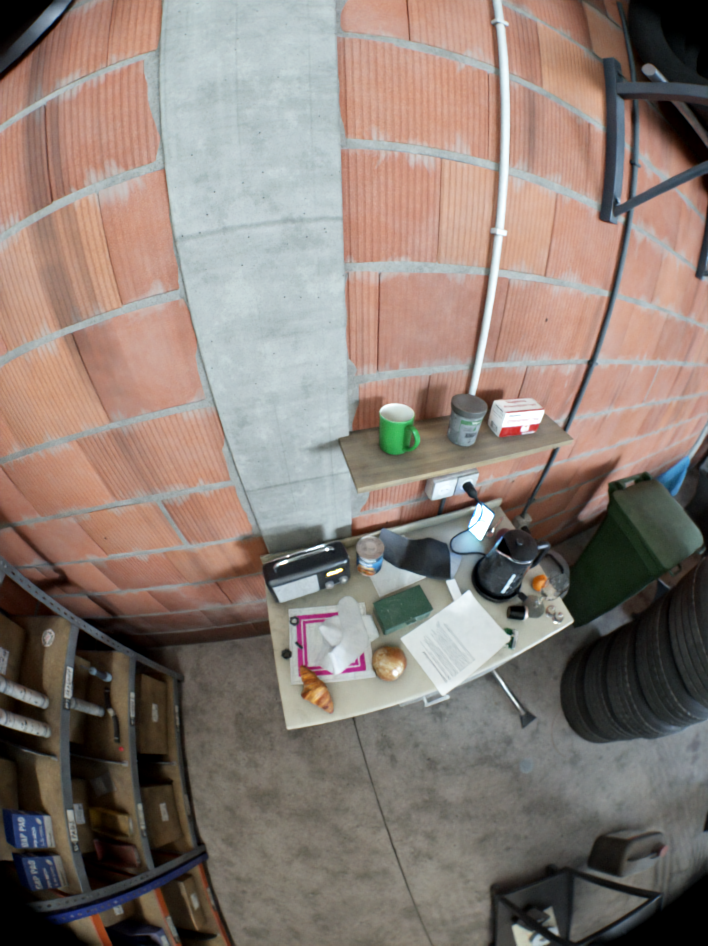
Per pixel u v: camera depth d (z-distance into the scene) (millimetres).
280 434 725
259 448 735
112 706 815
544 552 834
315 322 571
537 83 261
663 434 1443
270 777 1011
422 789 951
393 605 848
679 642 573
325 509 945
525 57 212
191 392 615
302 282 513
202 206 375
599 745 901
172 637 1421
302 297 532
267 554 1009
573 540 1985
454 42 209
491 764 997
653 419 1259
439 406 817
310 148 351
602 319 736
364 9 152
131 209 346
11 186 196
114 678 911
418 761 1070
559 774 853
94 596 1017
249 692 1359
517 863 506
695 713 405
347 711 671
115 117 214
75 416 553
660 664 621
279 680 735
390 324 632
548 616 818
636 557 1025
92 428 588
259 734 1186
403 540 1071
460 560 1001
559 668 1324
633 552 1046
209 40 155
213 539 945
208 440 705
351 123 340
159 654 1467
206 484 790
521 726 1122
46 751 376
